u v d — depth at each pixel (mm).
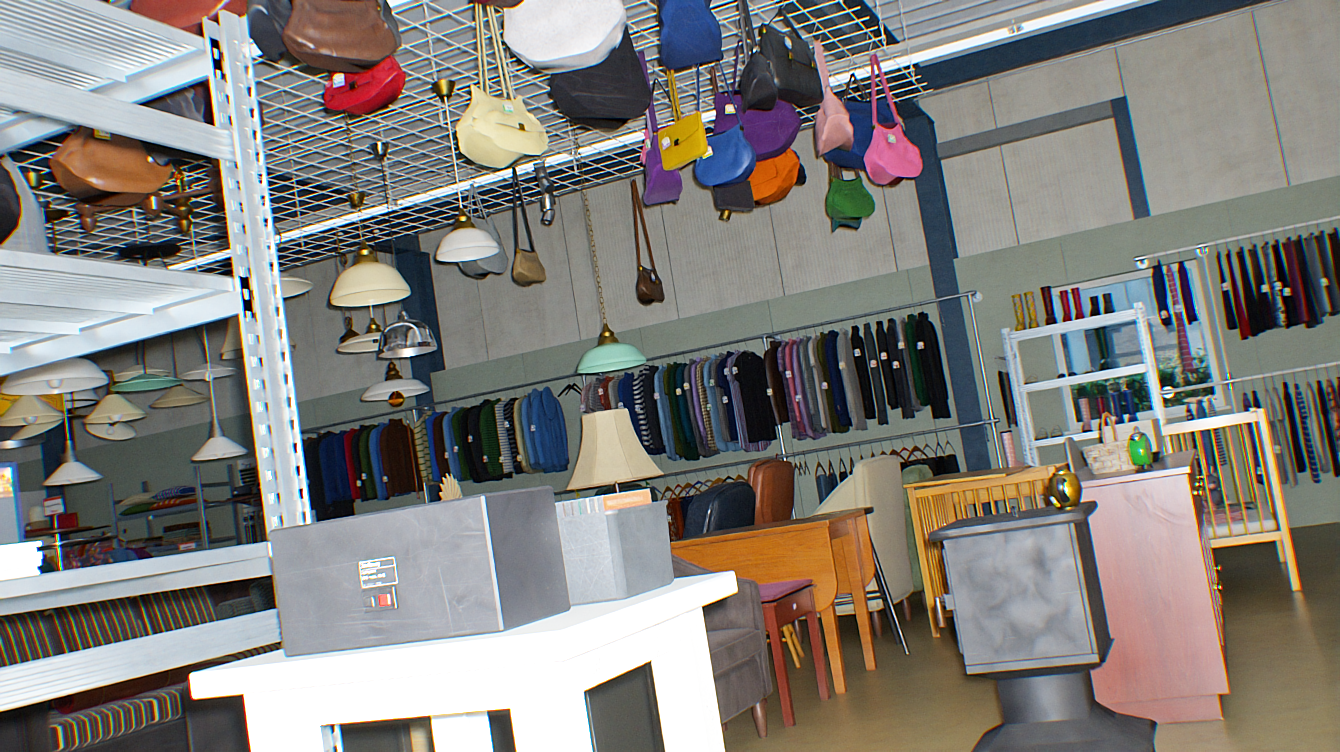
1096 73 9849
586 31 3498
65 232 11346
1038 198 10003
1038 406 9828
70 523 10567
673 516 10604
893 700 5105
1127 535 4038
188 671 6089
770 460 8453
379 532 1412
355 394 12414
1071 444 7266
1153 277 9024
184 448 13277
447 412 11526
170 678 5986
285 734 1445
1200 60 9549
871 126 5691
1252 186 9384
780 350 10079
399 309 12400
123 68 1893
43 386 5532
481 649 1298
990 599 2800
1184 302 9073
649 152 4897
